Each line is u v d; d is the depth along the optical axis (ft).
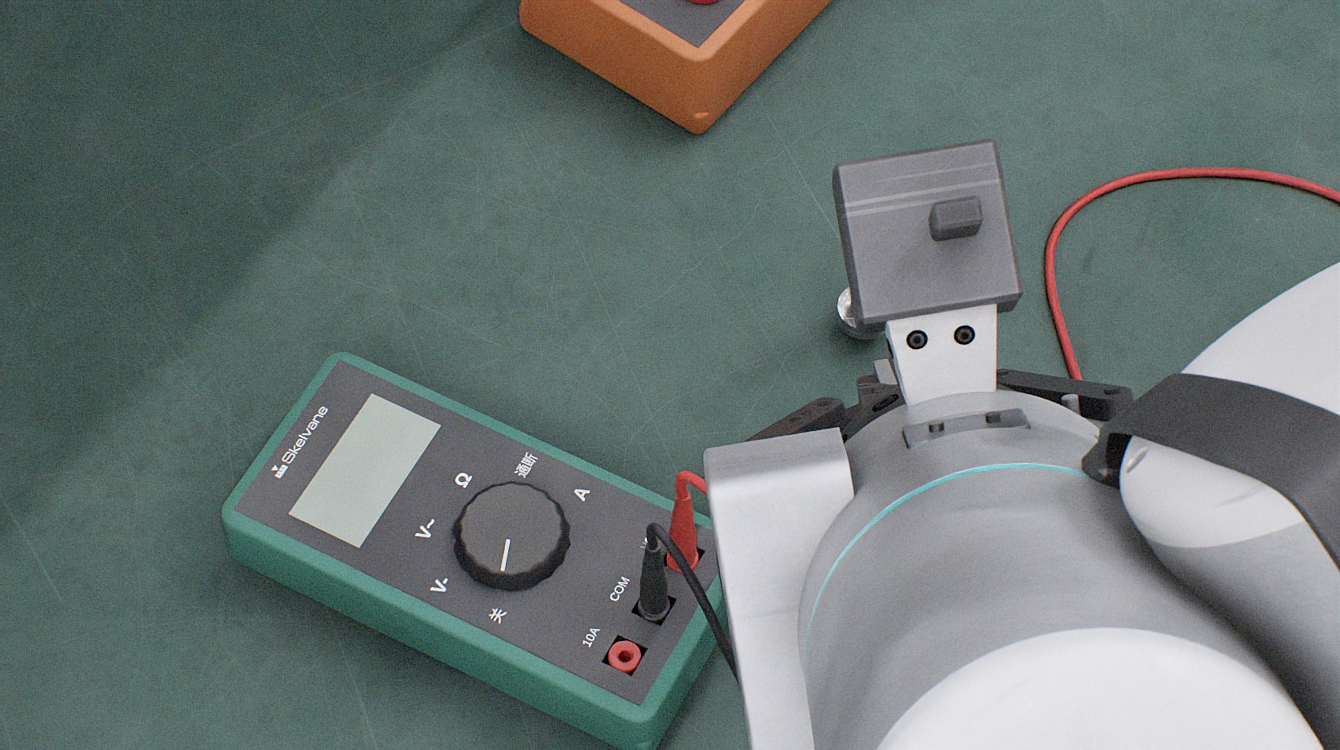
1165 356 3.171
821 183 3.313
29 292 3.213
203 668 2.932
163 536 3.025
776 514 1.927
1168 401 1.686
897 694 1.539
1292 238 3.270
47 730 2.889
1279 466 1.492
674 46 3.220
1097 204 3.297
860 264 2.005
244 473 3.072
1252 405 1.578
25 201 3.289
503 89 3.394
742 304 3.209
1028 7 3.476
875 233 2.007
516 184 3.309
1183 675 1.470
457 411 2.984
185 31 3.444
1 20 3.453
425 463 2.943
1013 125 3.366
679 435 3.105
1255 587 1.555
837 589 1.804
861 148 3.344
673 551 2.668
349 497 2.917
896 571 1.712
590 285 3.224
